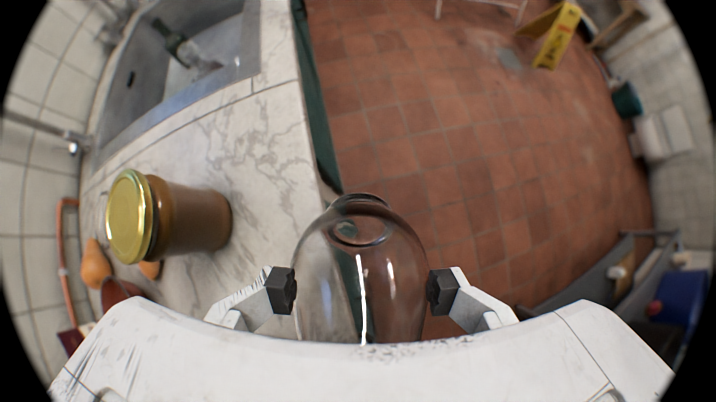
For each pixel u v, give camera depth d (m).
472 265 1.054
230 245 0.215
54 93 0.145
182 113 0.239
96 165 0.244
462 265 1.058
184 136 0.234
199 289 0.210
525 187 1.085
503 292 1.024
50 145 0.157
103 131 0.266
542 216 1.059
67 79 0.172
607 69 1.165
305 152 0.222
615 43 0.883
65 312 0.139
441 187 1.108
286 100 0.231
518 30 1.138
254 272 0.211
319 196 0.220
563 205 1.057
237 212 0.218
